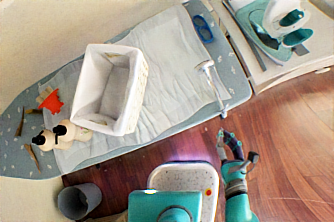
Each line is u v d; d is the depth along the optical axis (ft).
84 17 2.501
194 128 4.457
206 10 1.888
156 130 2.177
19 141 3.088
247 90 1.686
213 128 4.229
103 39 3.086
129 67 2.180
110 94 2.390
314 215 3.036
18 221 4.121
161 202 2.609
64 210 5.121
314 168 3.041
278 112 3.343
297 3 1.252
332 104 2.997
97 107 2.356
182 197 2.480
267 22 1.343
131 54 1.878
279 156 3.294
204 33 1.924
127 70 2.260
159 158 4.830
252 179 3.603
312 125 3.071
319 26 1.433
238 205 1.076
